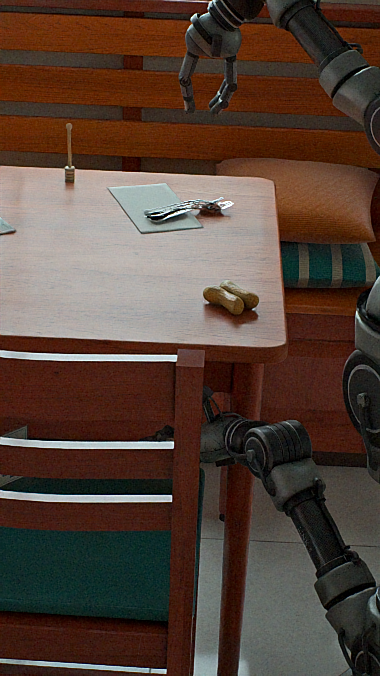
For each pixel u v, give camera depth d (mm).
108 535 1988
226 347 1907
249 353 1909
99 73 3005
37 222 2285
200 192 2442
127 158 3115
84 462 1635
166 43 2969
